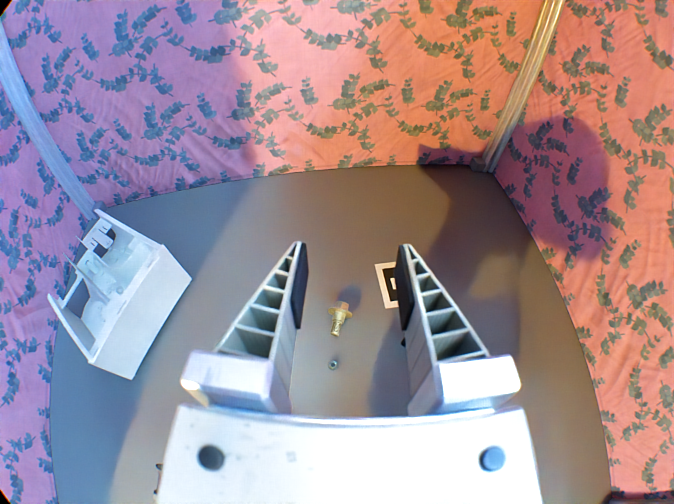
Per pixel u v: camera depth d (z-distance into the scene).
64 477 0.170
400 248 0.115
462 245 0.469
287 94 0.398
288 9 0.276
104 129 0.335
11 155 0.199
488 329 0.384
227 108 0.393
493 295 0.417
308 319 0.383
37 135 0.245
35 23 0.109
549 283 0.434
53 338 0.299
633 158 0.227
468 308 0.403
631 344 0.250
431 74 0.399
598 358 0.317
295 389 0.328
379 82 0.406
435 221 0.495
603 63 0.218
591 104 0.275
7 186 0.201
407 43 0.346
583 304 0.364
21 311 0.228
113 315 0.263
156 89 0.320
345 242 0.458
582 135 0.315
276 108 0.416
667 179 0.175
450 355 0.088
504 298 0.414
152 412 0.282
